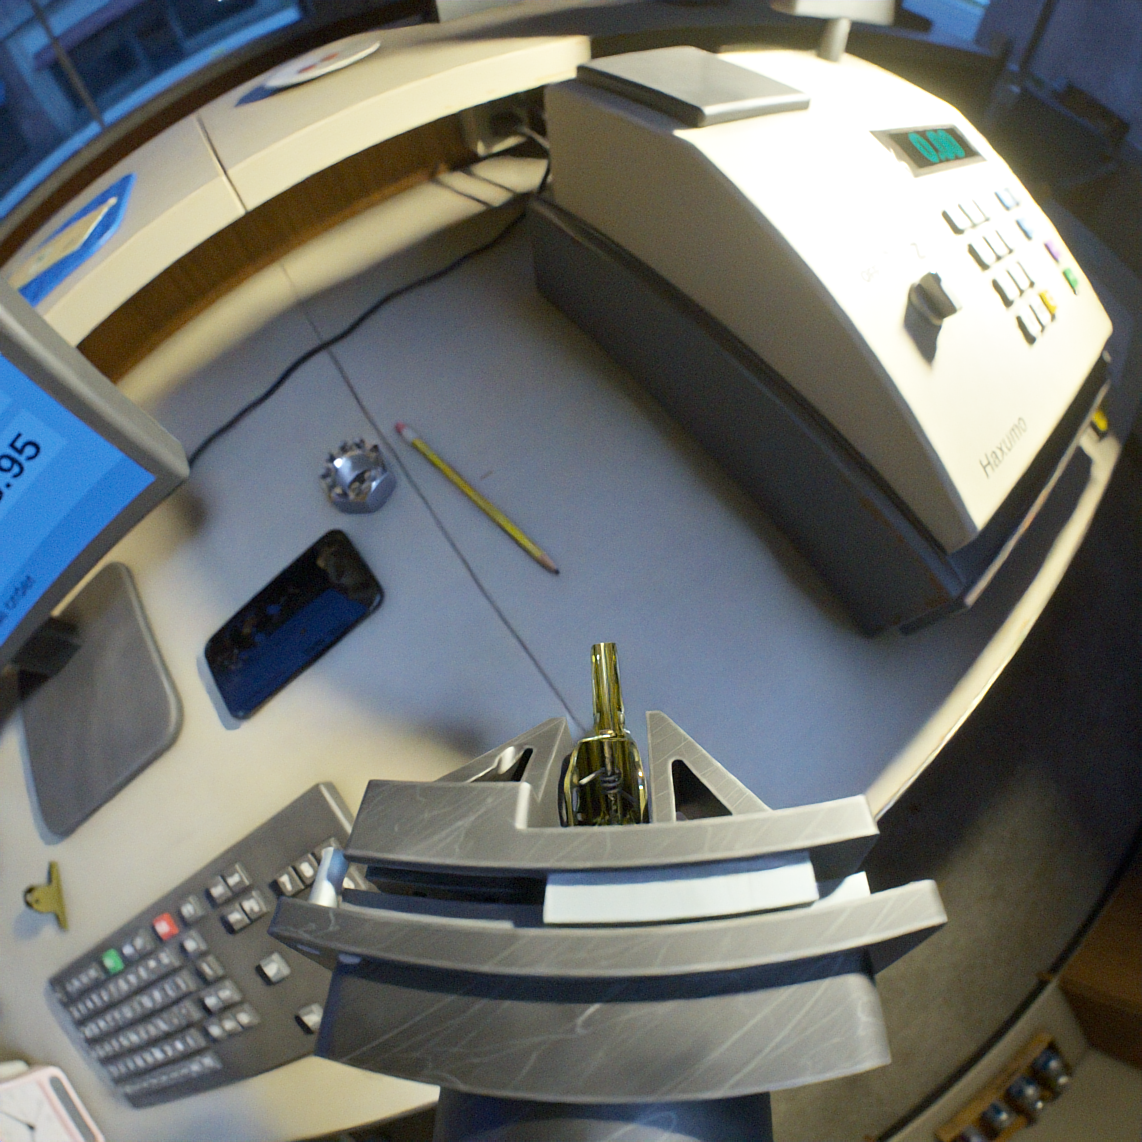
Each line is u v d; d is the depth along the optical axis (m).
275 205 0.416
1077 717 1.041
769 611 0.317
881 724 0.288
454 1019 0.052
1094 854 0.888
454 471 0.353
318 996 0.230
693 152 0.192
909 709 0.290
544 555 0.329
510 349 0.396
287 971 0.231
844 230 0.197
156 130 1.014
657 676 0.307
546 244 0.344
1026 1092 0.504
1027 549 0.322
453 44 0.267
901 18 0.365
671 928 0.059
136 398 0.419
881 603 0.271
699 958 0.054
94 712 0.292
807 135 0.202
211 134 0.251
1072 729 1.031
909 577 0.236
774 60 0.249
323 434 0.378
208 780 0.290
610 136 0.223
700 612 0.319
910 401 0.193
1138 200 0.720
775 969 0.053
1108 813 0.923
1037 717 1.058
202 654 0.321
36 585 0.204
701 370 0.294
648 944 0.057
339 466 0.342
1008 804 0.989
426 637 0.321
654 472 0.353
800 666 0.304
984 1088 0.605
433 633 0.321
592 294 0.341
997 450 0.201
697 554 0.332
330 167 0.419
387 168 0.463
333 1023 0.051
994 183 0.234
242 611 0.322
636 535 0.338
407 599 0.330
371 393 0.389
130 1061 0.182
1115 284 0.459
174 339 0.445
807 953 0.051
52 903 0.230
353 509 0.344
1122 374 0.389
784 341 0.234
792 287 0.205
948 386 0.198
